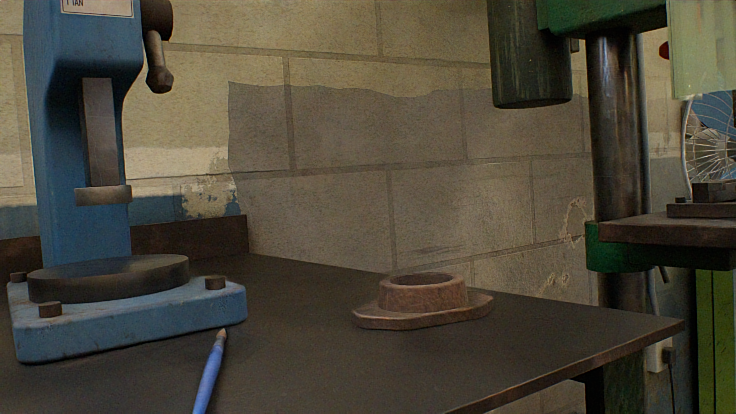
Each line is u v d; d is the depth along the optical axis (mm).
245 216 957
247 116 982
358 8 1105
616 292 1015
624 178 999
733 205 826
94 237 569
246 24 980
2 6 781
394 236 1154
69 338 404
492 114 1304
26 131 799
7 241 768
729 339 1686
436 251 1214
